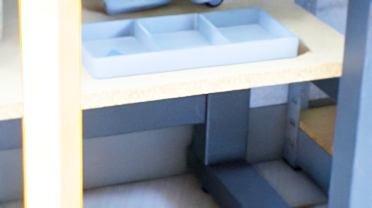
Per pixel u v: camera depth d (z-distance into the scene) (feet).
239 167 5.430
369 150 4.016
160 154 5.674
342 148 4.087
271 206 5.077
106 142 5.527
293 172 5.846
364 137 3.985
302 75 3.982
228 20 4.278
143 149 5.624
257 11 4.304
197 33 4.209
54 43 2.674
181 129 5.663
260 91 5.767
